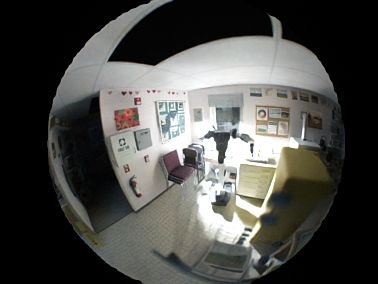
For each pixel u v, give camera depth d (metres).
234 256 0.511
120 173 1.478
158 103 2.005
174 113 2.424
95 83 0.741
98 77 0.654
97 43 0.186
